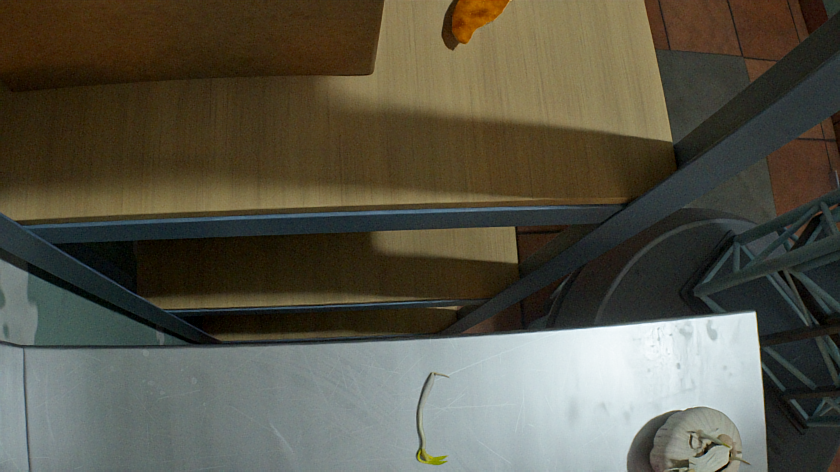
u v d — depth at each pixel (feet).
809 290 2.692
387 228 1.372
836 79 0.742
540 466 1.357
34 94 1.178
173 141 1.199
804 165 4.975
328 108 1.253
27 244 1.248
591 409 1.397
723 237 3.610
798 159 4.977
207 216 1.213
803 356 3.461
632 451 1.389
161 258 2.361
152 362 1.294
